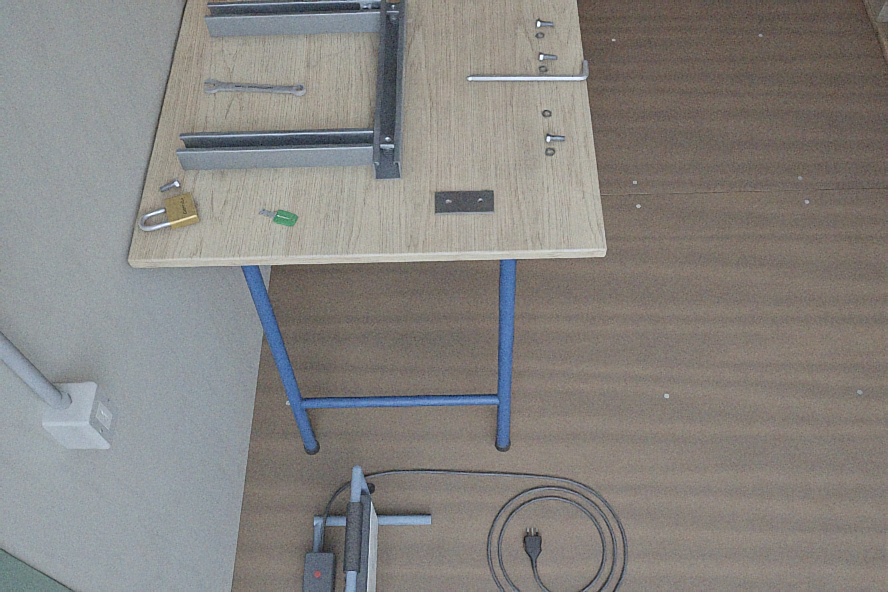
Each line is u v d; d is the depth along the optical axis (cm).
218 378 174.0
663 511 184.8
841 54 253.7
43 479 102.9
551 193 129.9
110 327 122.8
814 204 225.7
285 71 145.6
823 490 185.9
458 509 186.7
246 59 147.5
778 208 225.4
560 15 150.3
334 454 194.4
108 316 122.2
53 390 100.9
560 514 185.3
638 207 227.3
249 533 185.7
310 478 191.7
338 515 187.0
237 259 126.1
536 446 193.6
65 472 108.4
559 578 178.4
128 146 130.7
